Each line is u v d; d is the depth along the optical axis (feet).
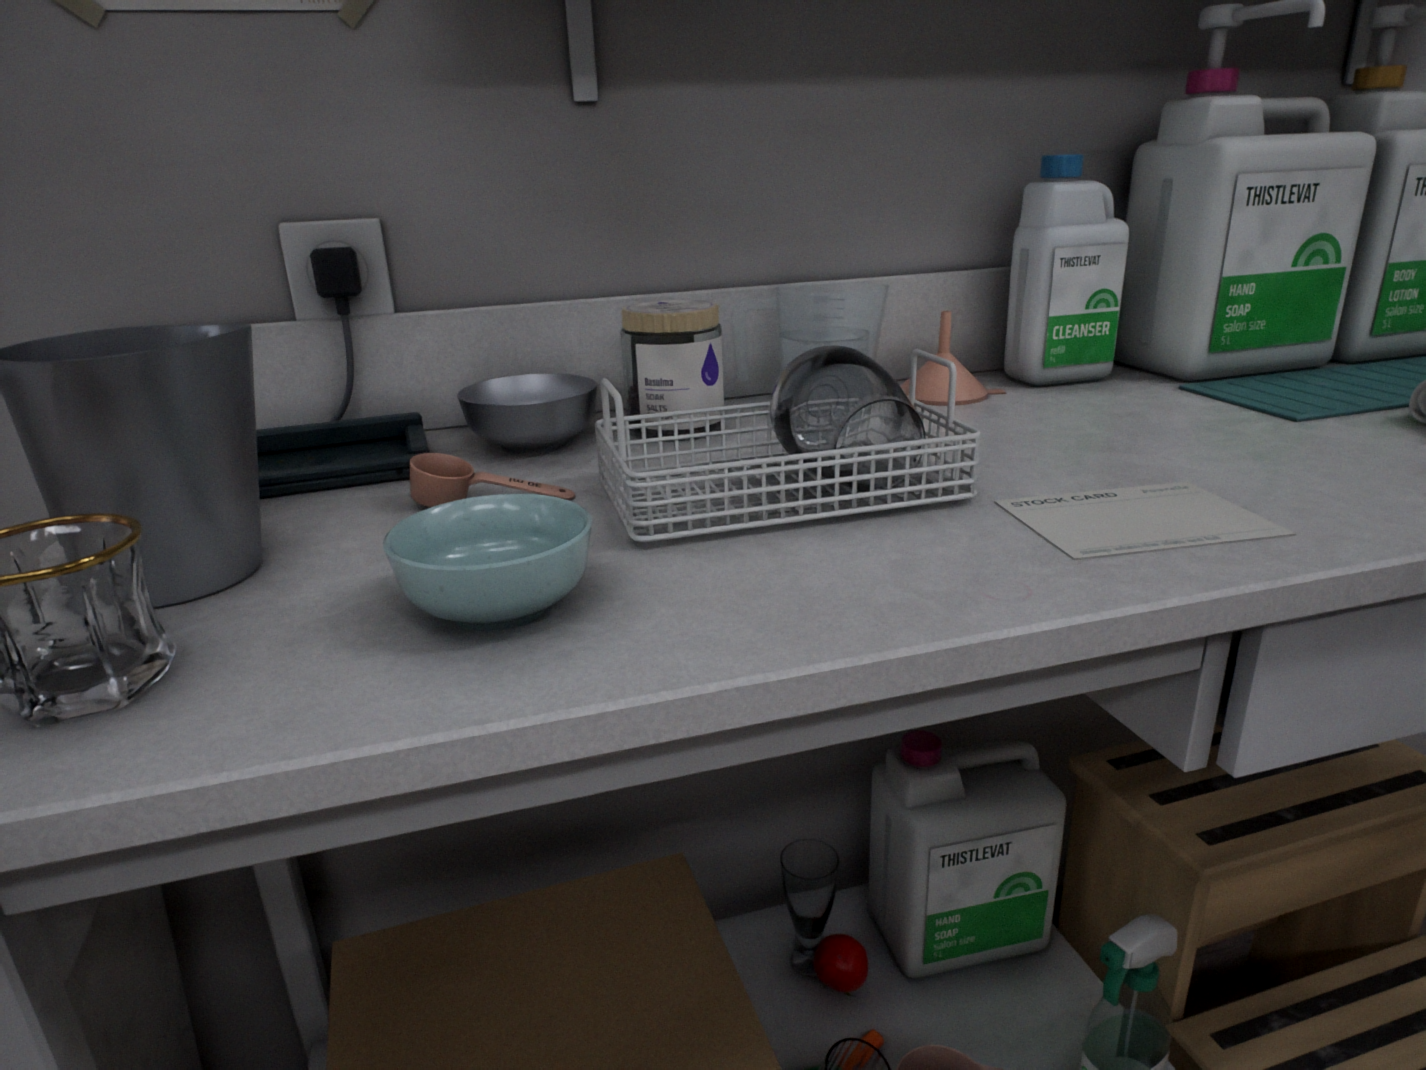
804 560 1.870
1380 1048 3.276
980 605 1.657
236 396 1.822
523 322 2.879
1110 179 3.307
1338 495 2.097
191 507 1.743
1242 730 1.907
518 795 1.541
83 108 2.421
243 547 1.866
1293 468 2.280
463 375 2.884
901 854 3.443
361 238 2.681
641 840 3.749
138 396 1.629
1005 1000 3.499
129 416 1.631
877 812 3.637
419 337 2.810
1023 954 3.669
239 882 3.318
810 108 2.933
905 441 2.020
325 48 2.522
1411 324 3.255
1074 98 3.165
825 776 3.900
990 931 3.553
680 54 2.774
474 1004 2.775
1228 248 2.937
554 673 1.490
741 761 1.644
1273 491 2.136
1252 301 3.033
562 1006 2.757
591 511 2.181
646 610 1.687
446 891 3.575
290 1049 3.629
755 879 3.991
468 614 1.541
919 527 2.012
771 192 2.991
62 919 1.590
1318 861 3.358
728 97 2.854
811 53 2.876
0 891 1.353
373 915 3.521
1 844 1.214
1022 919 3.569
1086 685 1.813
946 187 3.148
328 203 2.653
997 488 2.225
